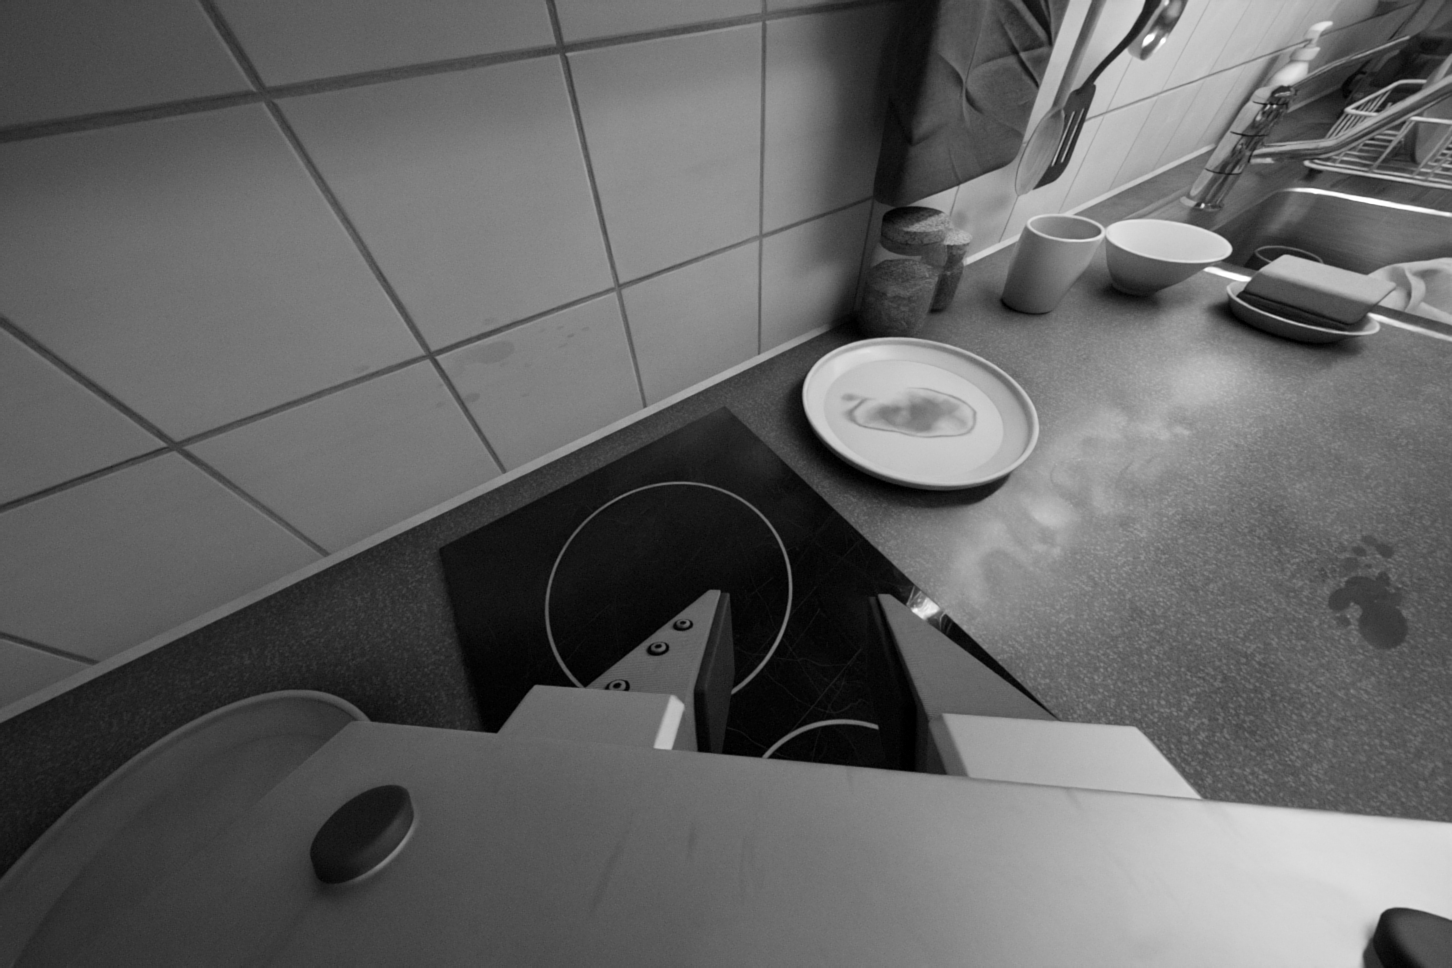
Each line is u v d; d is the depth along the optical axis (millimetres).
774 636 304
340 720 280
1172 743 254
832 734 263
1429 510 339
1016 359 493
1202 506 355
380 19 219
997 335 524
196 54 197
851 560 337
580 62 271
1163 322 519
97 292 221
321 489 337
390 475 361
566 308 359
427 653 318
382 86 232
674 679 67
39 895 236
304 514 341
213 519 309
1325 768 242
